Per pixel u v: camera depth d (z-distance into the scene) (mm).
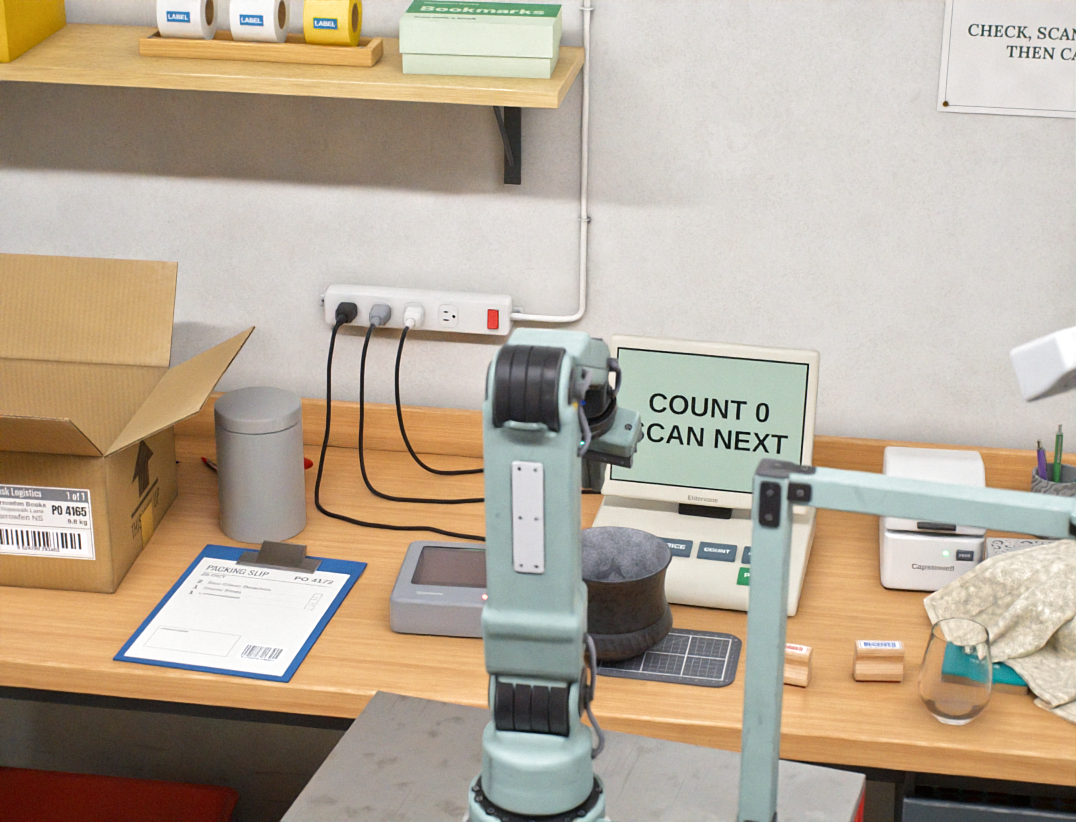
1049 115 2948
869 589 2882
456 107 3083
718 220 3084
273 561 2926
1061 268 3030
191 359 3027
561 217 3121
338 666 2691
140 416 2876
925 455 2946
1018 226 3017
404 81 2828
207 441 3299
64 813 3426
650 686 2652
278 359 3281
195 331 3285
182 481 3170
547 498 2002
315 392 3292
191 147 3172
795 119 3010
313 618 2792
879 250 3063
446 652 2724
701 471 2928
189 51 2925
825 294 3101
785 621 2016
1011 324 3073
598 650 2646
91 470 2789
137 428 2821
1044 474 2986
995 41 2921
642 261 3127
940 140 2988
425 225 3159
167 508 3077
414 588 2771
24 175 3232
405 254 3182
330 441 3280
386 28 3055
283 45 2901
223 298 3257
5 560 2857
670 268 3124
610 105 3045
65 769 3639
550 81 2833
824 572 2925
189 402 2797
